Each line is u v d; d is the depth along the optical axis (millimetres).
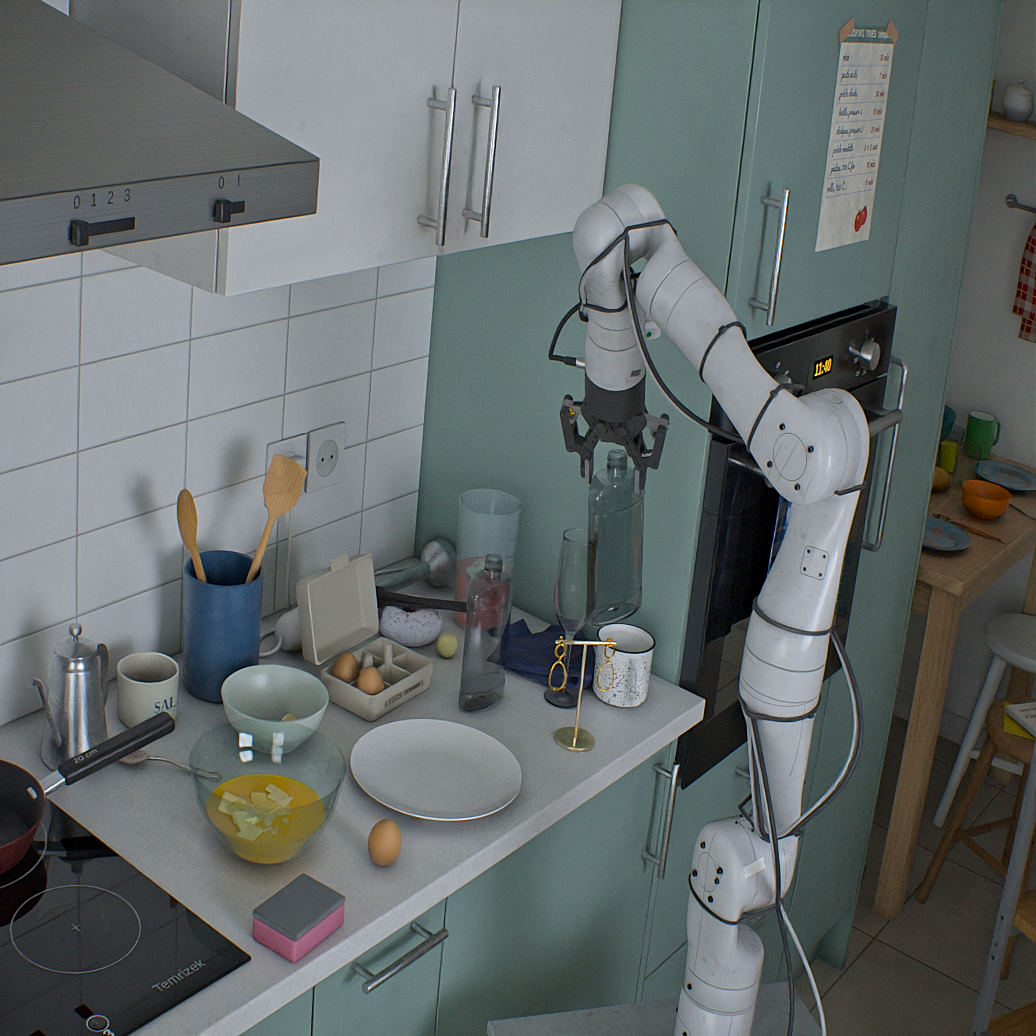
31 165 1338
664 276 1648
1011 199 4099
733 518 2337
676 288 1640
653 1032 1941
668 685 2392
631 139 2285
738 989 1735
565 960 2283
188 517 2071
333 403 2436
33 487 1982
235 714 2025
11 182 1312
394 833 1849
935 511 3741
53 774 1846
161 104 1496
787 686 1626
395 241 1967
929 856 3907
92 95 1440
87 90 1440
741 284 2226
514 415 2512
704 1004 1745
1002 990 3424
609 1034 1928
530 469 2510
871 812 3326
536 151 2167
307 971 1687
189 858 1831
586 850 2250
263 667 2141
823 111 2318
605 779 2157
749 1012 1758
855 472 1576
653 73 2242
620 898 2384
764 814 1738
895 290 2721
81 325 1985
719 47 2166
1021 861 2731
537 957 2207
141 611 2198
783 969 3103
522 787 2077
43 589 2036
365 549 2590
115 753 1877
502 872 2066
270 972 1665
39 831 1821
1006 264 4151
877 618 3045
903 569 3106
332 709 2196
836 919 3310
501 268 2479
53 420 1984
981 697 3967
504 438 2533
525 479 2520
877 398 2710
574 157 2246
